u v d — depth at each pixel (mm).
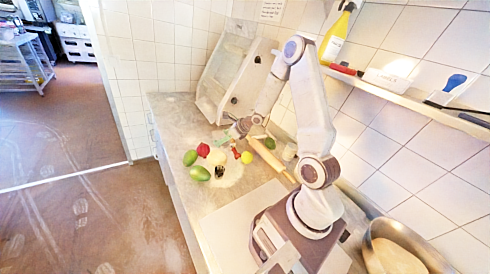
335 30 553
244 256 461
